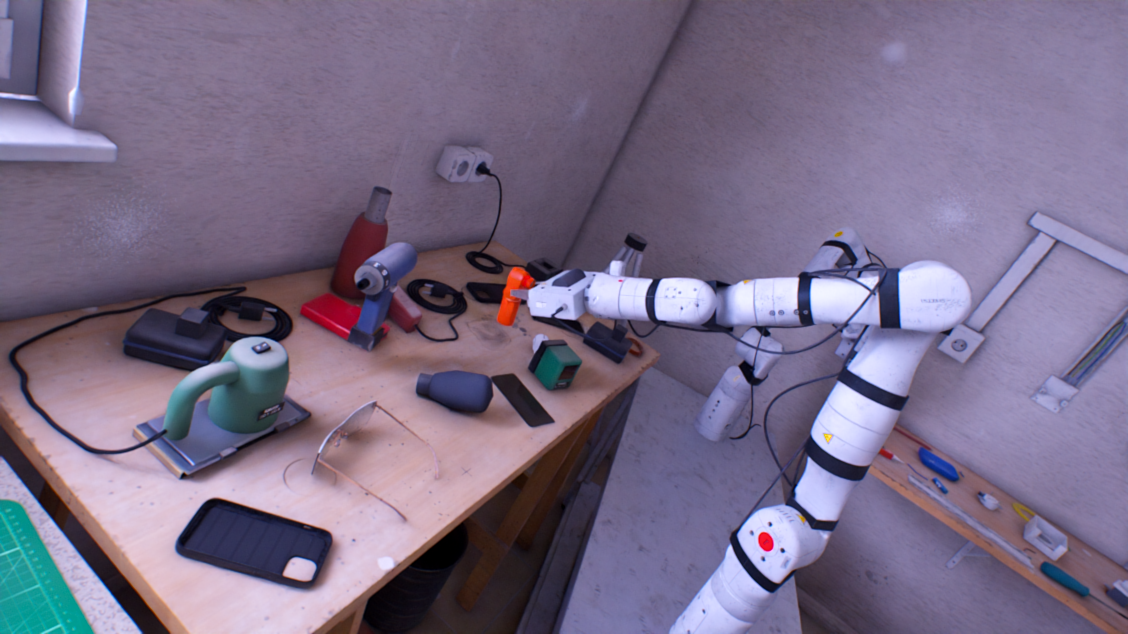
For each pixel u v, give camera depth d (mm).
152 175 855
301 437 841
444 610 1592
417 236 1470
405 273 954
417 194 1377
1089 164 1610
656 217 2191
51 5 716
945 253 1797
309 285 1167
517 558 1841
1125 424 1671
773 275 2037
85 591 589
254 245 1075
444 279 1431
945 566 1948
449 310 1306
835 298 814
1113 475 1704
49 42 732
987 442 1832
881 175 1838
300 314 1077
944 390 1861
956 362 1833
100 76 735
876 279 791
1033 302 1719
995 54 1661
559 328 1473
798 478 2118
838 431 841
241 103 904
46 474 667
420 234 1476
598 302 977
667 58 2073
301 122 1010
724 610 942
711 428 1650
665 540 1233
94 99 743
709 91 2028
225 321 976
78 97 667
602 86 1822
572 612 987
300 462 804
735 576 931
